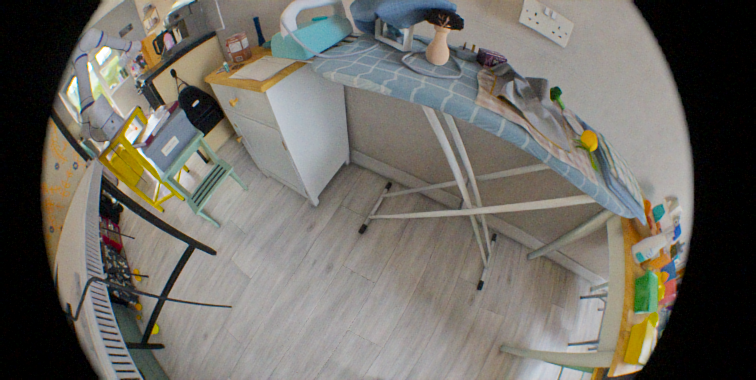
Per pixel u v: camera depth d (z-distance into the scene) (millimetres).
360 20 331
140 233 949
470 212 588
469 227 1063
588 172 210
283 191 1181
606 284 575
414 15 276
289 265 956
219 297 823
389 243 1026
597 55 180
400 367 693
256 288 878
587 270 723
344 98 871
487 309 817
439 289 896
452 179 960
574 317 662
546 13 199
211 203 1129
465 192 579
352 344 761
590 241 607
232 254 963
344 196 1166
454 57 377
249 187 1195
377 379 661
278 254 983
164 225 568
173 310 712
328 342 762
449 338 758
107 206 797
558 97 288
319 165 957
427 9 261
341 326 808
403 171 1110
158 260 868
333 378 659
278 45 339
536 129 248
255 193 1173
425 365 691
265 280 905
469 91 291
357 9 330
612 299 219
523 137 241
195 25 640
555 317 706
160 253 898
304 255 987
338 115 899
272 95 505
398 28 320
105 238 623
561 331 640
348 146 1158
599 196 192
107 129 398
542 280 854
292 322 804
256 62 549
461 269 945
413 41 421
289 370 663
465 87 298
